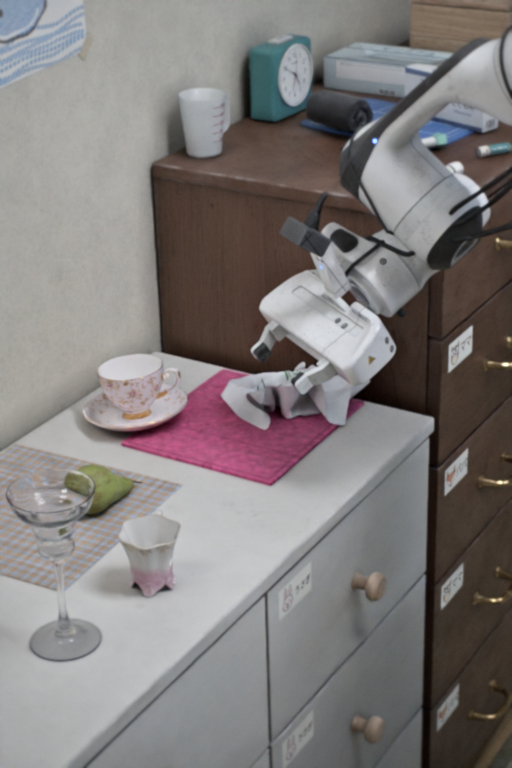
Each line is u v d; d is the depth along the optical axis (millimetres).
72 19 1885
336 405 1990
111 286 2080
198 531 1743
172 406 2001
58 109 1900
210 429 1963
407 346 1992
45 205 1917
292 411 1988
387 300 1764
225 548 1709
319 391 1967
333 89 2414
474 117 2169
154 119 2086
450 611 2208
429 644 2178
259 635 1680
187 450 1913
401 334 1990
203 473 1866
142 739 1502
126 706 1457
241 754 1703
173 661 1520
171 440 1938
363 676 1970
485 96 1555
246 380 2028
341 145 2140
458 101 1593
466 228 1686
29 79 1839
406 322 1978
